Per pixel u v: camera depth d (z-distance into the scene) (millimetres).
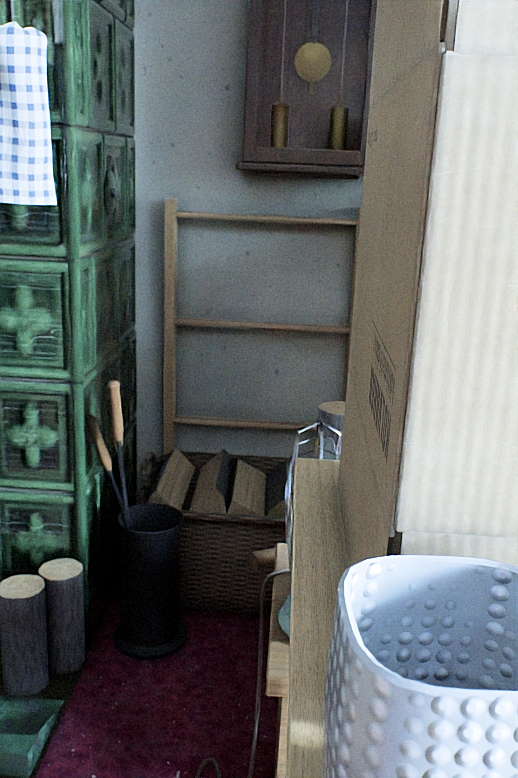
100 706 1537
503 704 275
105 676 1627
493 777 282
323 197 2022
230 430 2225
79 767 1381
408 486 386
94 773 1369
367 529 497
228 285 2103
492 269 352
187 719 1512
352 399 672
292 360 2154
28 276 1489
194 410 2213
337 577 602
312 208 2031
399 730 283
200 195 2038
